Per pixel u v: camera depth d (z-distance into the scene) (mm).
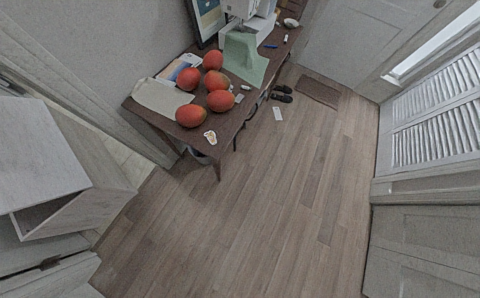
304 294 929
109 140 1236
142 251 946
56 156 663
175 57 666
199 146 488
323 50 1607
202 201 1114
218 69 611
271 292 920
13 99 726
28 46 267
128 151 1213
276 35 808
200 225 1047
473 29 971
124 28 419
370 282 931
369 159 1403
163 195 1103
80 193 667
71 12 305
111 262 903
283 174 1259
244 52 634
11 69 269
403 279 788
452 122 909
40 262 638
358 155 1409
